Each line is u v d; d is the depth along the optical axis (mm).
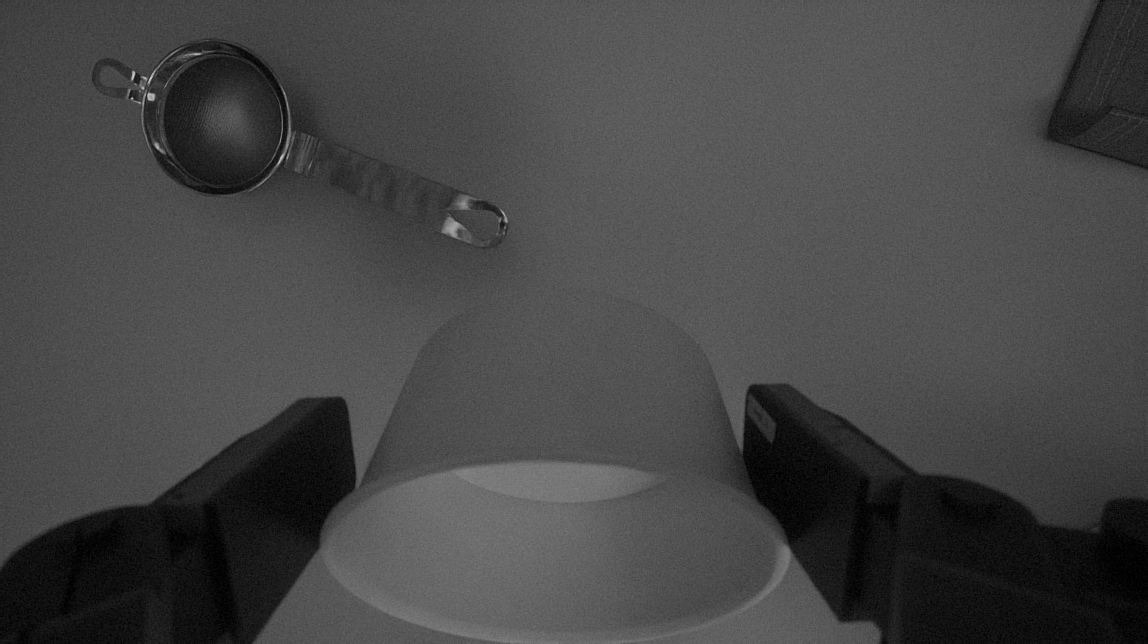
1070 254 252
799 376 262
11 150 283
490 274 270
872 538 62
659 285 265
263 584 68
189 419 284
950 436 259
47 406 289
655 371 86
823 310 260
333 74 271
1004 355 256
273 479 71
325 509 86
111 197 281
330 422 89
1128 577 50
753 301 262
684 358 95
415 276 272
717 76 259
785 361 263
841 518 66
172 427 285
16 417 290
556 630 121
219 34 273
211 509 59
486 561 127
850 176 257
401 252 272
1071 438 256
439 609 114
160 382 284
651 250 264
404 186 212
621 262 265
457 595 118
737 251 262
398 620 281
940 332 257
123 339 284
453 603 116
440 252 271
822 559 72
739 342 264
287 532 74
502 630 119
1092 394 254
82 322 285
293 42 271
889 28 253
